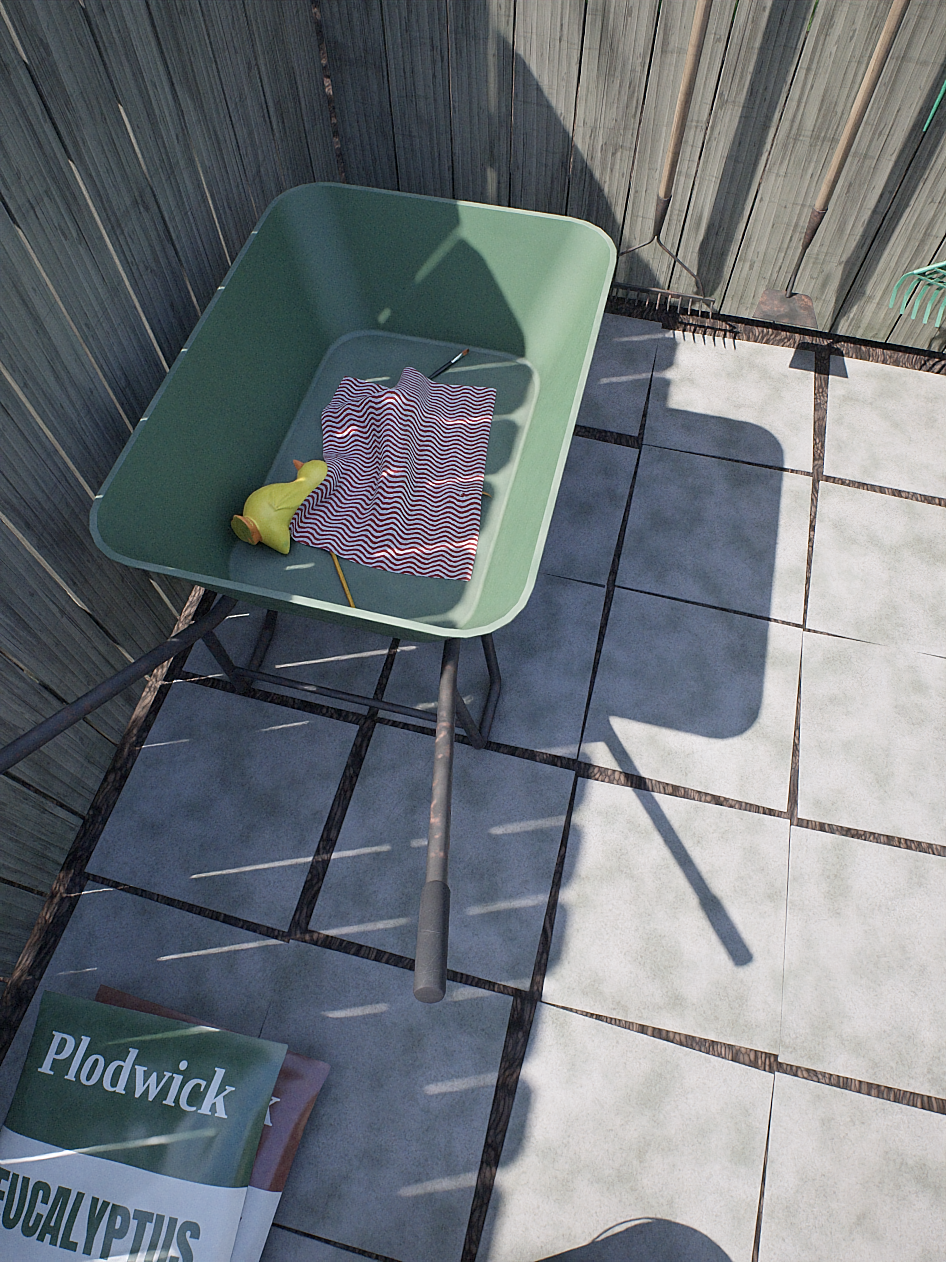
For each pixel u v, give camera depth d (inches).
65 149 42.42
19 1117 44.58
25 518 45.63
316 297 60.13
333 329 61.97
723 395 78.51
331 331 61.92
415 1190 48.55
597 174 72.61
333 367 61.28
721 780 60.44
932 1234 47.03
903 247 71.18
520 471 54.80
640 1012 53.09
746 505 72.29
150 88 47.68
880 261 72.90
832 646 65.58
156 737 62.57
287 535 52.43
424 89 69.72
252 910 56.43
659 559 69.70
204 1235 41.11
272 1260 46.93
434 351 61.94
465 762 61.35
